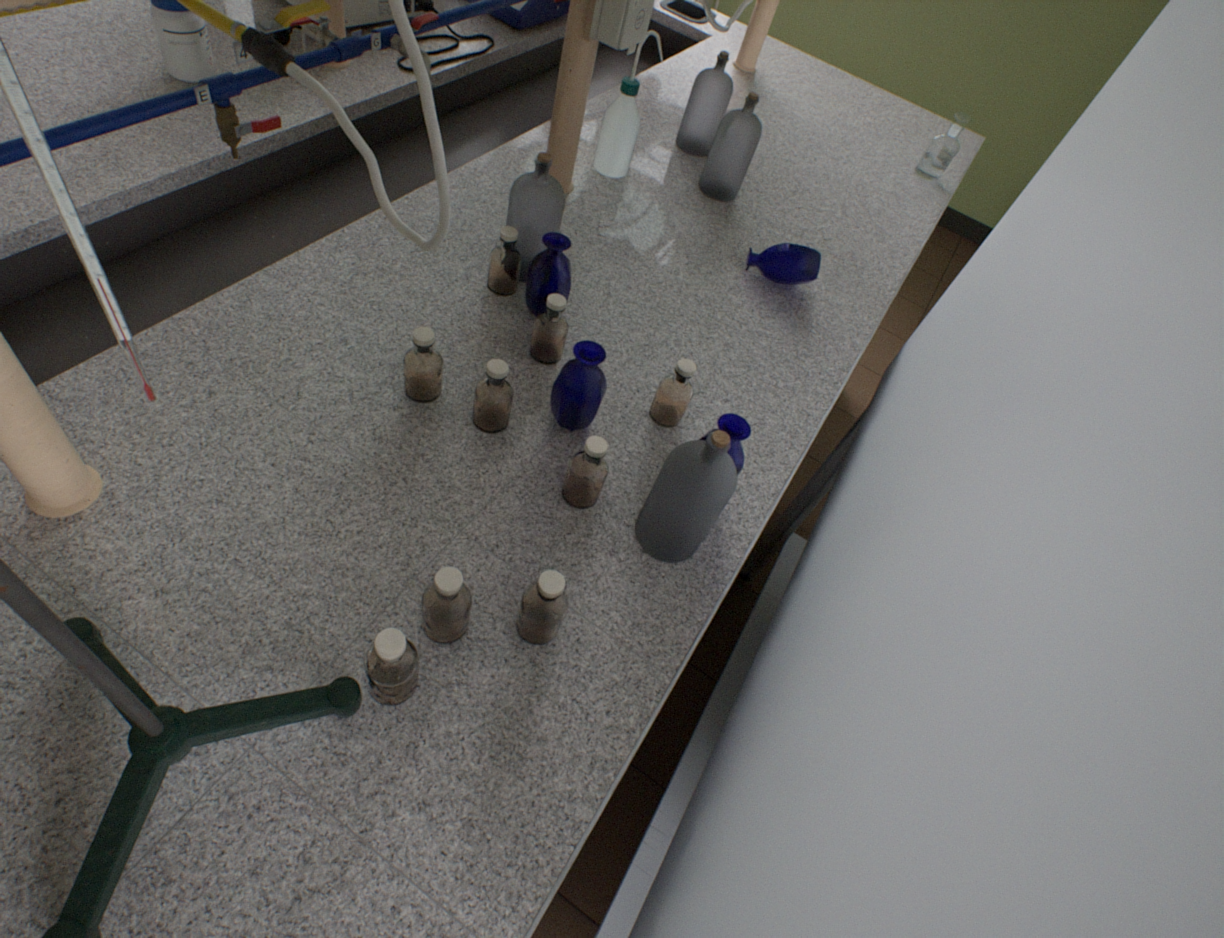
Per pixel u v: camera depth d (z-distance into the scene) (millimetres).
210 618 675
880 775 374
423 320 993
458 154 1467
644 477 900
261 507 759
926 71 3084
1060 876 218
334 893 562
